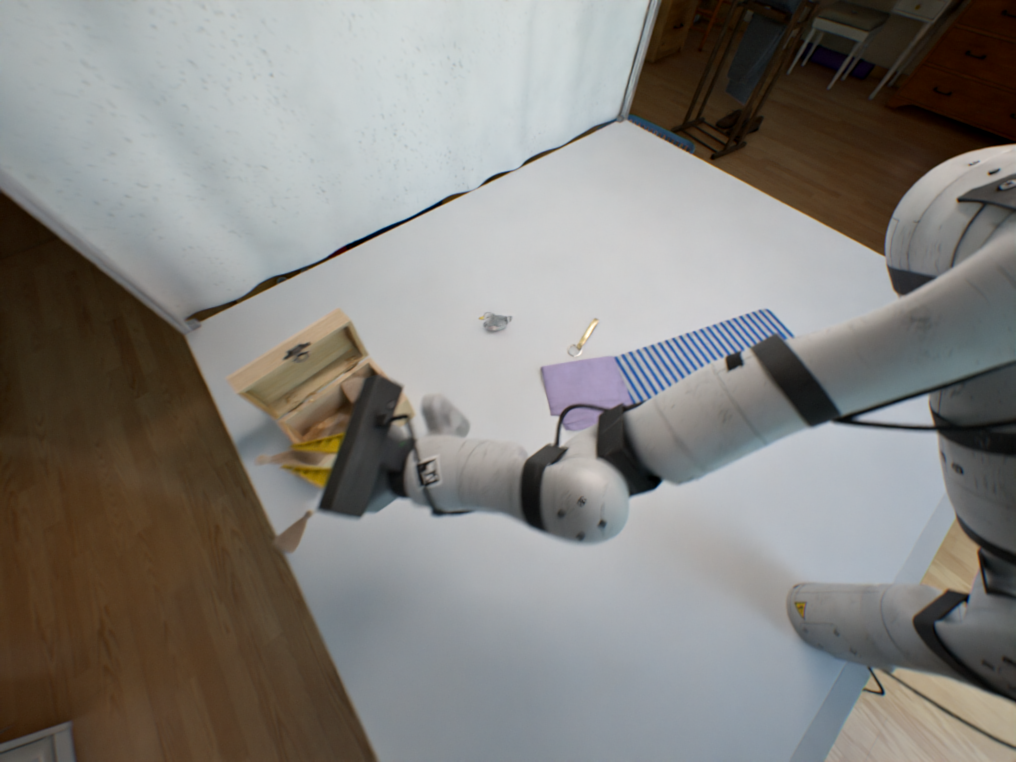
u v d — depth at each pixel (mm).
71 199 634
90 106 570
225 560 1319
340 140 832
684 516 667
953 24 2584
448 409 400
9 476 1466
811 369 225
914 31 3005
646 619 587
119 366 1729
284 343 598
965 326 191
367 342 859
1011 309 183
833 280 967
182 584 1280
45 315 1882
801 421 239
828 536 651
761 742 515
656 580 615
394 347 852
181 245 770
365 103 811
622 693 541
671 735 518
